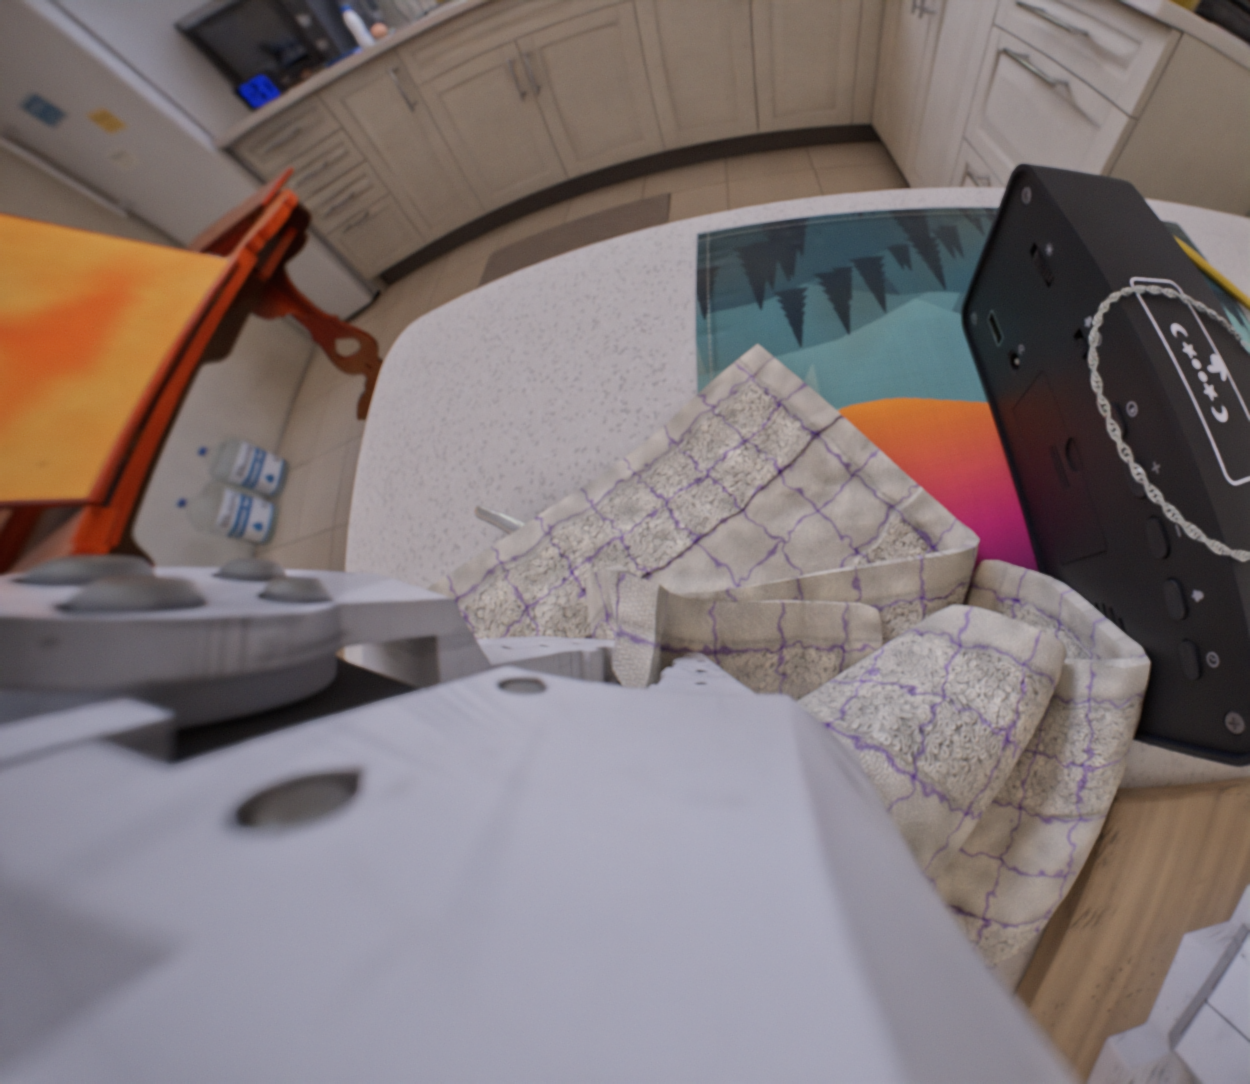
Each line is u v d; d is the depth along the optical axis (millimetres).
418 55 407
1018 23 514
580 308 156
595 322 153
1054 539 124
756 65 1027
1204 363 77
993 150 745
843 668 100
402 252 877
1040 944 76
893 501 133
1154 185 549
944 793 65
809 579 106
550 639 62
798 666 96
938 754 68
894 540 128
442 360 135
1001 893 70
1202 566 67
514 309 152
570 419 135
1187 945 61
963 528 128
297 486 578
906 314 170
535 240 1114
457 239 1060
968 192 218
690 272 169
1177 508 73
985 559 134
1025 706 80
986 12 569
